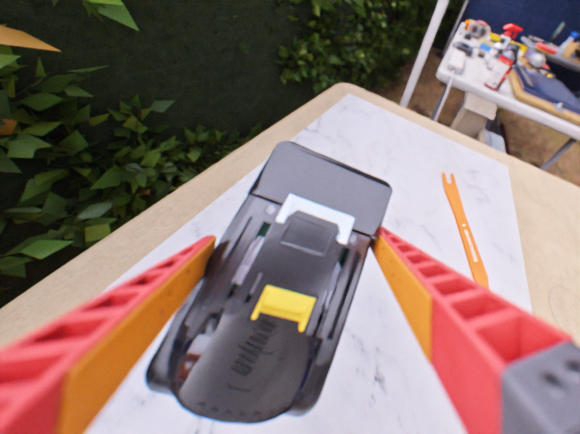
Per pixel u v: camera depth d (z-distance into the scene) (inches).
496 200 16.38
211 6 17.67
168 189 17.03
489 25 127.91
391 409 7.22
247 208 4.33
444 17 142.40
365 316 8.98
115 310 2.19
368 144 17.23
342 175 4.71
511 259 12.90
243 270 3.95
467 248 12.45
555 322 10.83
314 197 4.28
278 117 32.72
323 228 4.31
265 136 14.95
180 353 3.37
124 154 14.61
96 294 7.30
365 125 19.01
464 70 39.94
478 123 24.83
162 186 15.51
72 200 14.15
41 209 12.24
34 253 9.62
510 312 2.43
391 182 14.92
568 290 12.37
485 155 20.63
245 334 3.63
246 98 25.33
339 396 7.13
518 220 15.47
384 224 12.40
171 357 3.32
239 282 3.88
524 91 36.76
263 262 3.71
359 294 9.51
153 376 3.24
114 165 13.67
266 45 24.77
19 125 9.99
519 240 14.12
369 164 15.63
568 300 11.91
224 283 3.44
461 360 2.13
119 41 13.48
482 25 67.35
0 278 12.56
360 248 4.33
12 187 11.71
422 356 8.49
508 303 2.56
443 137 20.96
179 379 3.20
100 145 14.70
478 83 36.45
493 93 34.71
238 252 3.63
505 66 33.26
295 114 17.59
